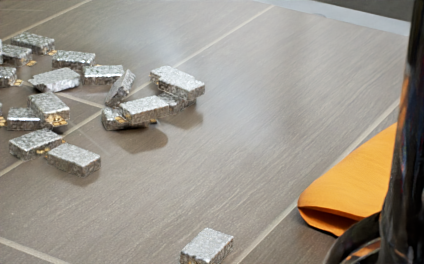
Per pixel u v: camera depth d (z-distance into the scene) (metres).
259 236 0.318
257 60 0.442
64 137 0.370
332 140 0.379
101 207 0.329
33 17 0.474
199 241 0.306
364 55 0.453
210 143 0.372
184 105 0.395
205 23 0.478
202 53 0.446
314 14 0.496
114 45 0.449
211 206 0.333
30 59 0.430
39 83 0.399
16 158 0.355
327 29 0.479
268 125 0.387
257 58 0.444
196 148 0.368
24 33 0.444
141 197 0.336
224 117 0.391
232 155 0.364
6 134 0.370
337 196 0.320
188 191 0.340
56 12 0.481
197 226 0.322
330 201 0.319
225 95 0.409
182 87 0.393
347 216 0.316
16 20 0.470
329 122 0.392
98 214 0.325
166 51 0.446
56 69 0.423
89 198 0.333
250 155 0.365
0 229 0.315
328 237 0.320
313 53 0.452
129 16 0.481
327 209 0.319
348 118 0.396
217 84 0.418
